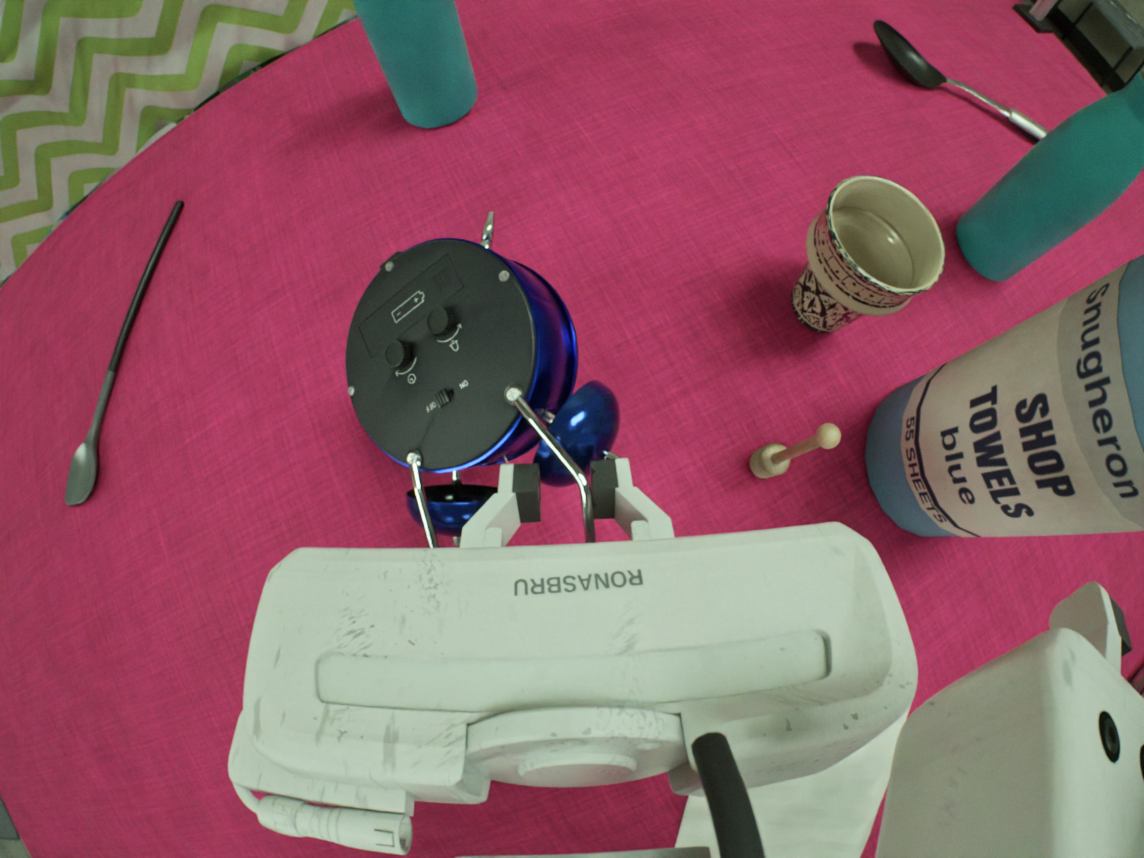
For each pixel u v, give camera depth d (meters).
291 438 0.345
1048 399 0.160
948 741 0.056
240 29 0.376
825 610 0.134
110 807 0.278
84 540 0.332
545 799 0.294
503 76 0.406
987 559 0.315
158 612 0.320
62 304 0.382
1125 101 0.161
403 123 0.399
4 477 0.345
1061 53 0.438
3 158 0.283
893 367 0.346
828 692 0.111
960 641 0.304
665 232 0.369
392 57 0.309
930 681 0.300
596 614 0.137
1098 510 0.146
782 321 0.354
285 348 0.359
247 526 0.333
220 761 0.296
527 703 0.120
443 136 0.393
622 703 0.120
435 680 0.124
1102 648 0.067
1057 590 0.306
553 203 0.376
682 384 0.346
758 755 0.098
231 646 0.315
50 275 0.392
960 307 0.354
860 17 0.427
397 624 0.134
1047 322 0.170
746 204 0.373
